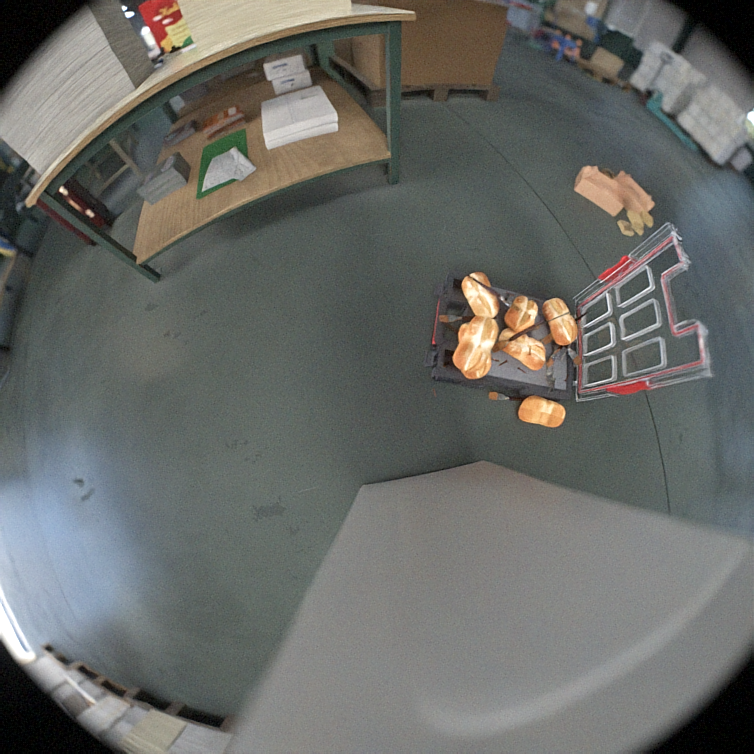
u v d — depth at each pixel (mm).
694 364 315
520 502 349
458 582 195
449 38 794
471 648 108
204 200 867
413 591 195
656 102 1548
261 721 52
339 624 159
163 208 884
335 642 135
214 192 875
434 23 688
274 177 869
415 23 687
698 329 307
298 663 109
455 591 181
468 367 706
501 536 263
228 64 346
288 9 294
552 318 761
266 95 1109
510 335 770
